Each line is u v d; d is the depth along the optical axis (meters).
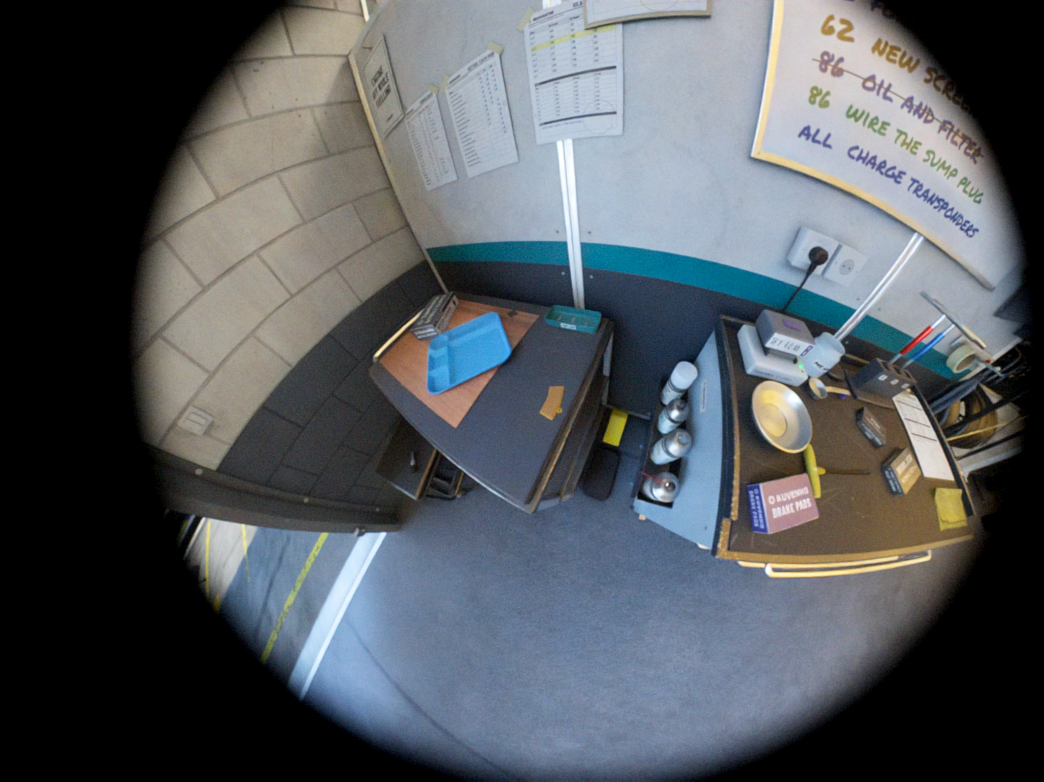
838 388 0.241
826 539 0.103
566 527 0.772
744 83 0.122
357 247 0.482
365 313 0.588
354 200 0.401
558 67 0.187
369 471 0.624
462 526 0.744
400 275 0.707
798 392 0.282
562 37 0.137
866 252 0.175
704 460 0.313
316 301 0.383
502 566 0.618
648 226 0.400
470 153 0.371
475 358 0.510
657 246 0.427
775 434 0.239
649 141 0.265
